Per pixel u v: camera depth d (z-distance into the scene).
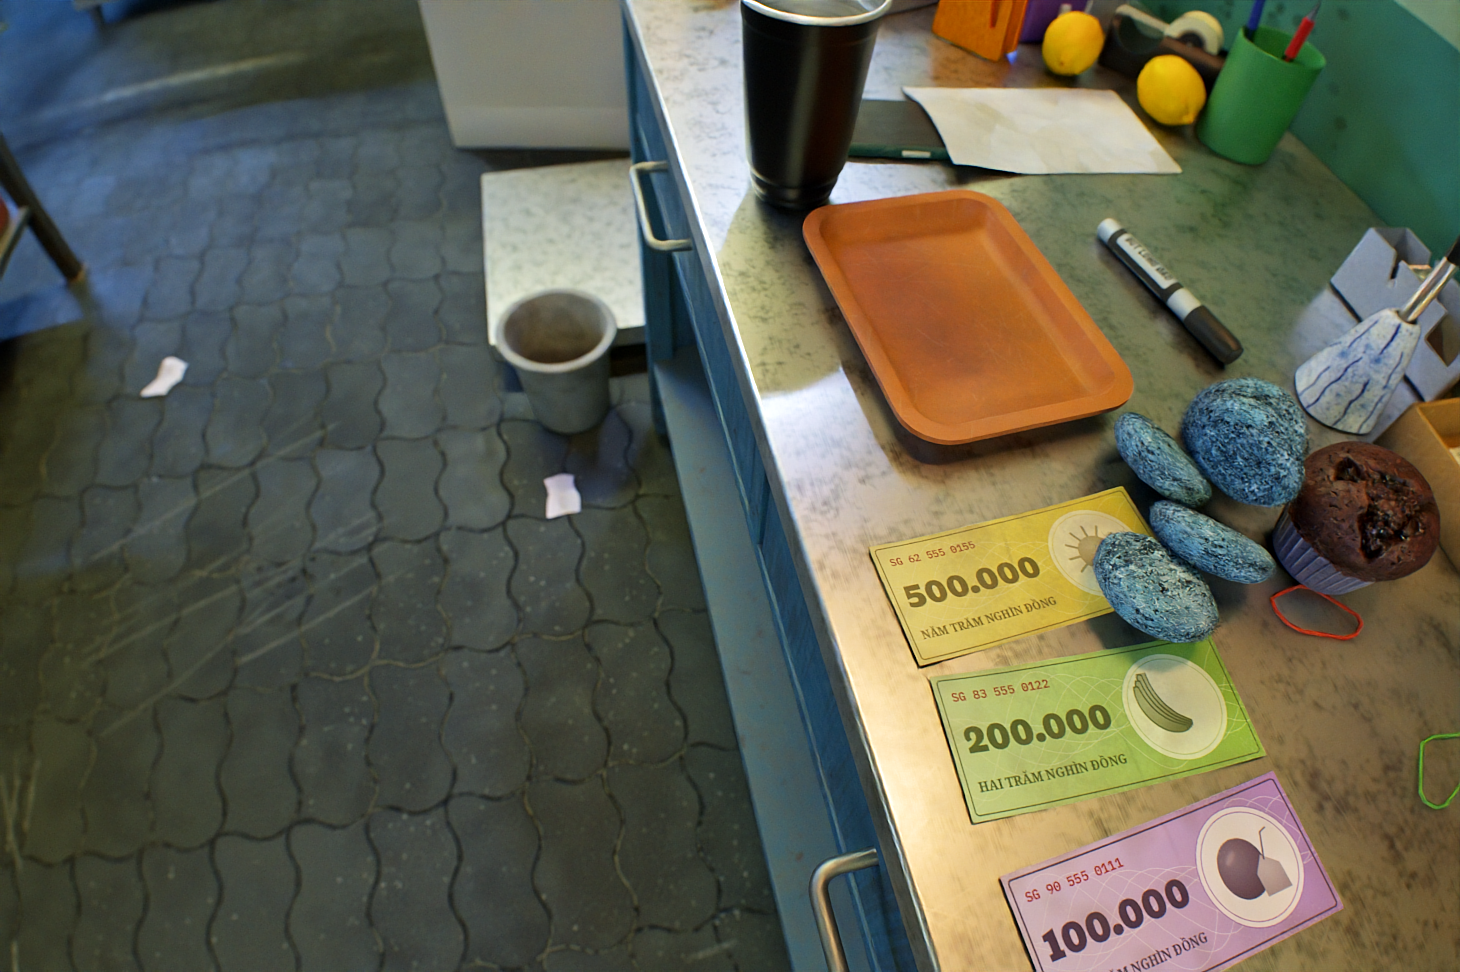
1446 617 0.381
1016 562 0.388
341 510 1.306
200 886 0.952
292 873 0.975
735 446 0.608
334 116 2.021
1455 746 0.338
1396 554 0.331
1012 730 0.338
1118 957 0.285
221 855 0.978
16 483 1.294
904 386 0.448
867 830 0.398
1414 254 0.498
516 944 0.950
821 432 0.430
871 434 0.431
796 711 0.947
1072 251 0.537
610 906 0.984
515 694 1.141
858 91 0.472
